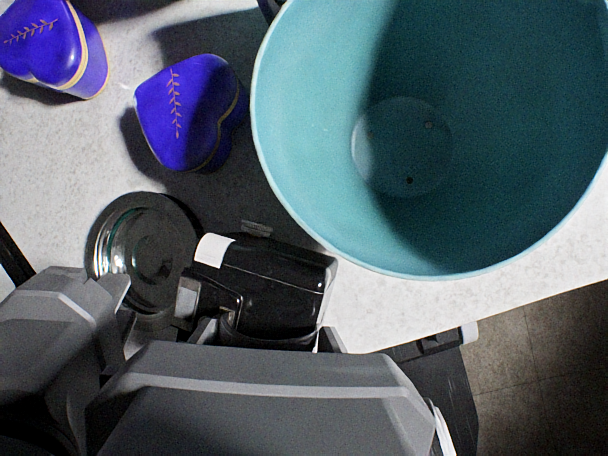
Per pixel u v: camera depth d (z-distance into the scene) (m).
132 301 0.311
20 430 0.119
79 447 0.142
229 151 0.284
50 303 0.146
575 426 0.979
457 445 0.889
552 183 0.162
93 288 0.165
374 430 0.082
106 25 0.318
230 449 0.071
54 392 0.126
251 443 0.074
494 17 0.176
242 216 0.291
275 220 0.286
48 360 0.129
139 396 0.085
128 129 0.312
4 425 0.117
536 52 0.170
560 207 0.145
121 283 0.222
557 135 0.167
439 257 0.183
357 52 0.222
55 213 0.332
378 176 0.265
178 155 0.243
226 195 0.293
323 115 0.240
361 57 0.227
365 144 0.266
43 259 0.336
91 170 0.322
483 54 0.199
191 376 0.094
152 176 0.307
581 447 0.977
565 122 0.162
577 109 0.154
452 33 0.201
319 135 0.240
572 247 0.242
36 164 0.336
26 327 0.143
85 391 0.149
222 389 0.092
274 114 0.189
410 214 0.243
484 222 0.197
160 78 0.246
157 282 0.305
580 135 0.151
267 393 0.094
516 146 0.200
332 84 0.232
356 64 0.231
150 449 0.067
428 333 0.264
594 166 0.136
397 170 0.262
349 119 0.259
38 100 0.335
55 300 0.146
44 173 0.334
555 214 0.145
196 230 0.290
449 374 0.893
